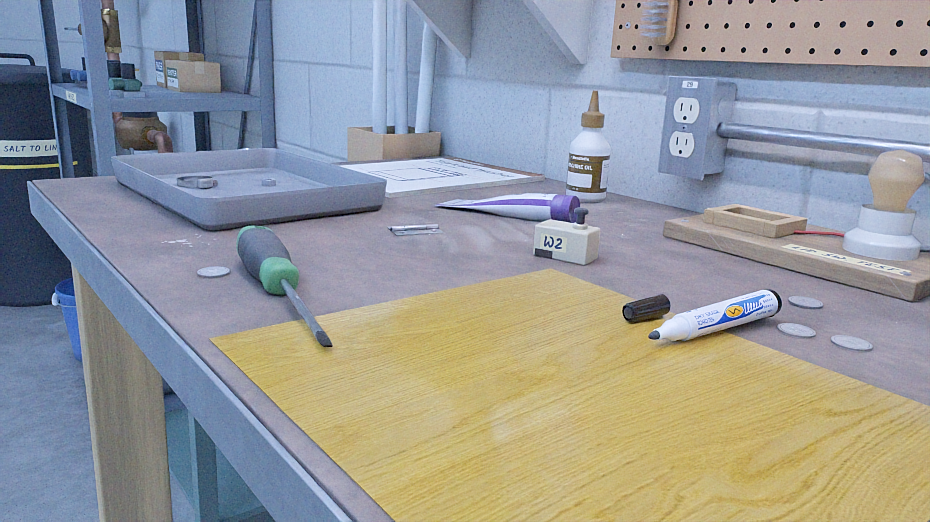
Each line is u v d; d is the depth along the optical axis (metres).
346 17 1.506
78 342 2.370
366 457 0.321
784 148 0.791
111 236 0.662
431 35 1.232
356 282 0.562
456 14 1.160
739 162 0.836
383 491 0.297
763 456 0.337
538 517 0.284
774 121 0.796
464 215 0.811
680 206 0.908
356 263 0.612
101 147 1.634
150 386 0.993
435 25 1.141
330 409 0.361
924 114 0.682
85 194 0.830
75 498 1.703
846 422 0.373
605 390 0.395
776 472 0.324
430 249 0.665
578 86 1.017
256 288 0.539
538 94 1.083
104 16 2.609
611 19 0.955
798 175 0.783
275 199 0.720
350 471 0.310
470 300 0.529
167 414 1.785
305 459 0.319
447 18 1.151
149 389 0.993
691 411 0.376
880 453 0.345
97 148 1.637
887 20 0.676
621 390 0.396
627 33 0.911
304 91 1.712
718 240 0.699
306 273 0.579
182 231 0.690
